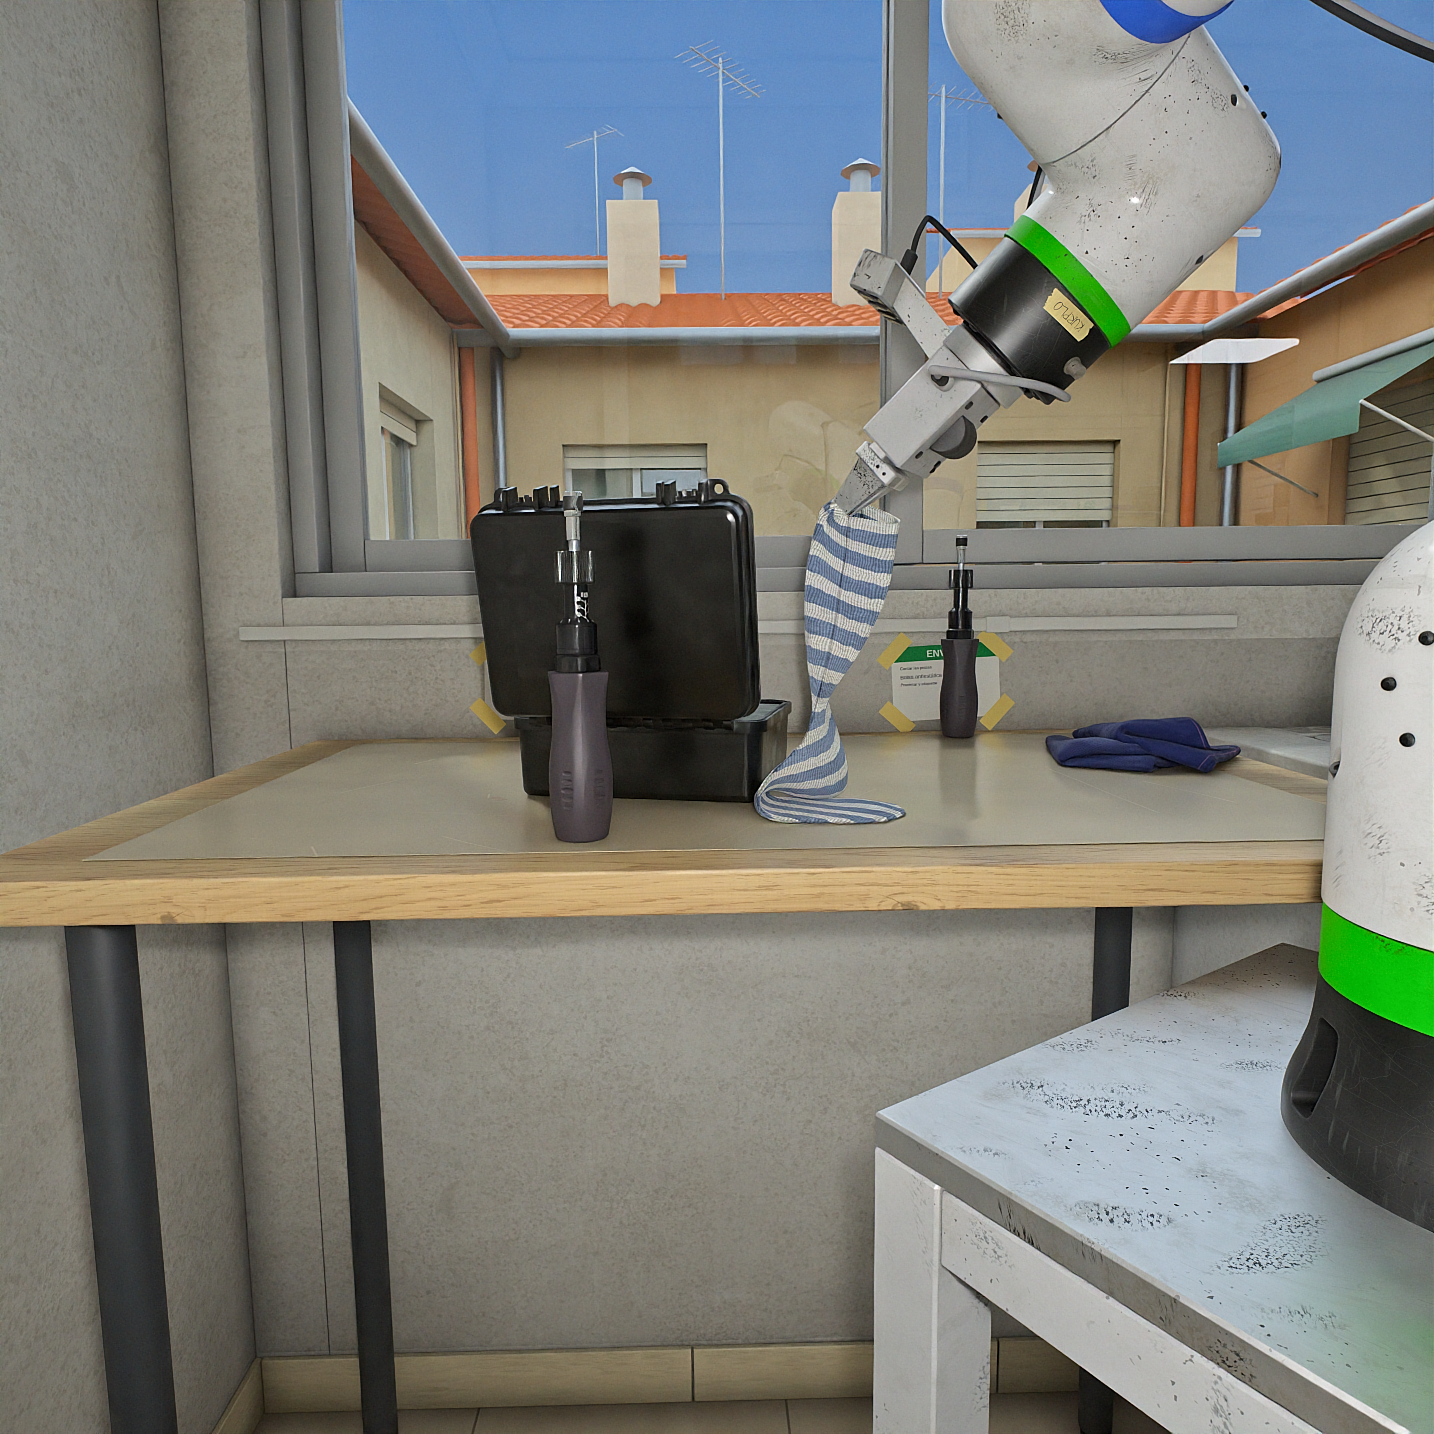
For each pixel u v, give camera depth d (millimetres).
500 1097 1218
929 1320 399
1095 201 576
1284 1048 471
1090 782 827
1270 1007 518
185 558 1107
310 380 1161
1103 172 564
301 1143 1220
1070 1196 356
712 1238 1246
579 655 624
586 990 1204
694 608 683
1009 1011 1218
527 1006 1205
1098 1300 332
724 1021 1212
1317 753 971
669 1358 1254
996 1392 1272
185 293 1099
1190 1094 428
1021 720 1175
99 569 947
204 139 1081
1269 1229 336
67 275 904
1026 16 508
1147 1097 426
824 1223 1246
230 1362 1185
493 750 1052
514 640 720
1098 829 658
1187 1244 329
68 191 908
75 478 912
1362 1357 279
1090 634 1165
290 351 1147
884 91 1176
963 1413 413
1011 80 542
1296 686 1177
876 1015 1215
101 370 954
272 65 1110
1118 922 1104
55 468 883
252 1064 1206
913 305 665
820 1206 1243
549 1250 1243
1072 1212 347
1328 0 481
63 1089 882
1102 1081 441
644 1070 1217
